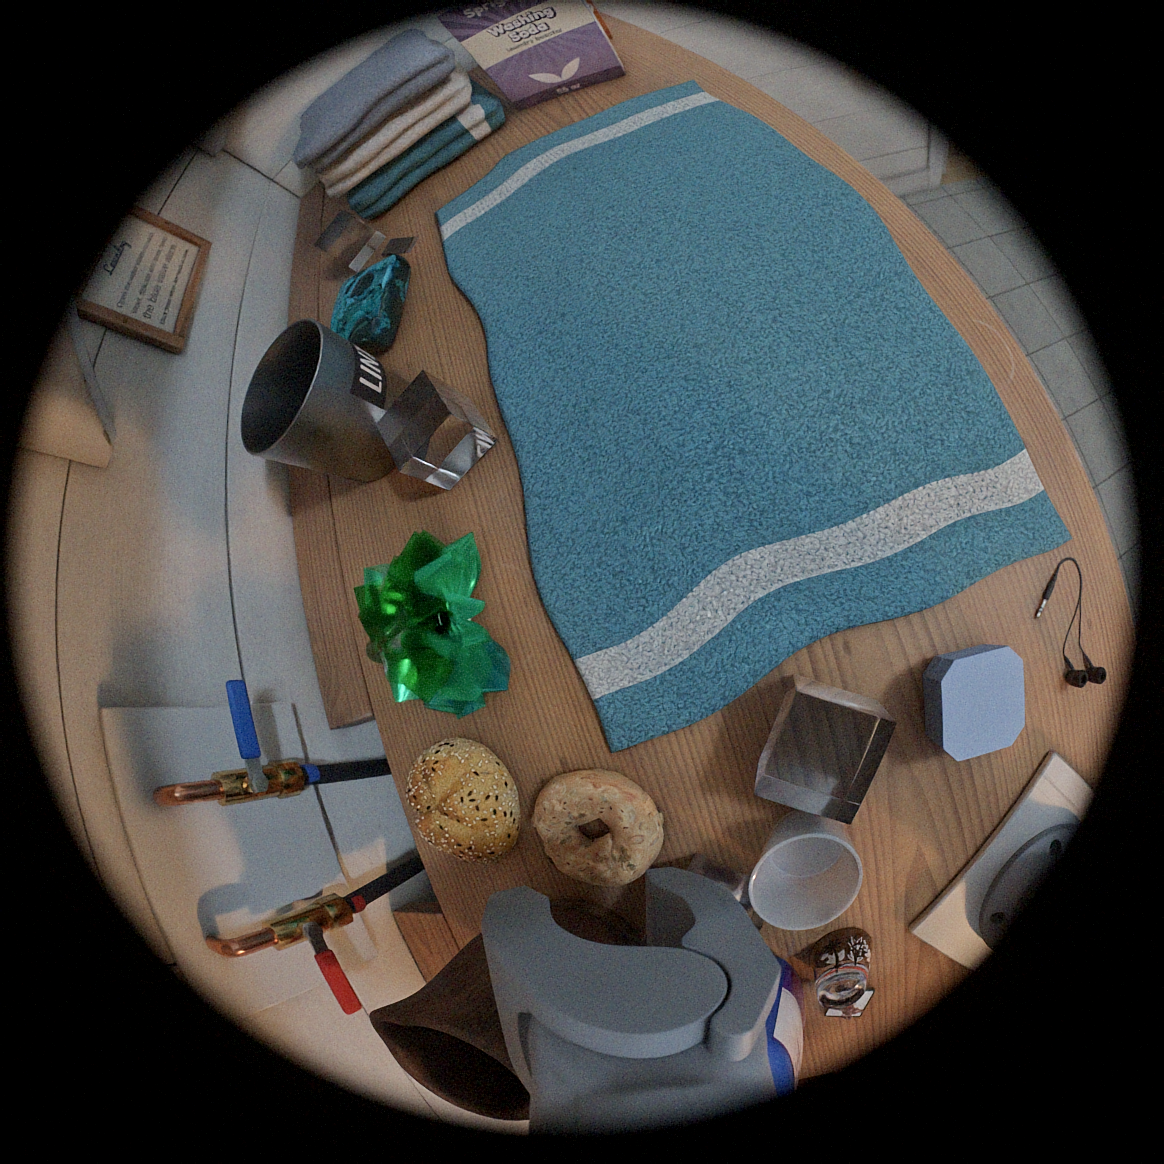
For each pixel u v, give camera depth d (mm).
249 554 451
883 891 241
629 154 386
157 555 344
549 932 131
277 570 480
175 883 223
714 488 325
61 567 242
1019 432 236
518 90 436
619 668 336
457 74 403
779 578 300
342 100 385
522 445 387
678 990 93
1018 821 198
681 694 316
